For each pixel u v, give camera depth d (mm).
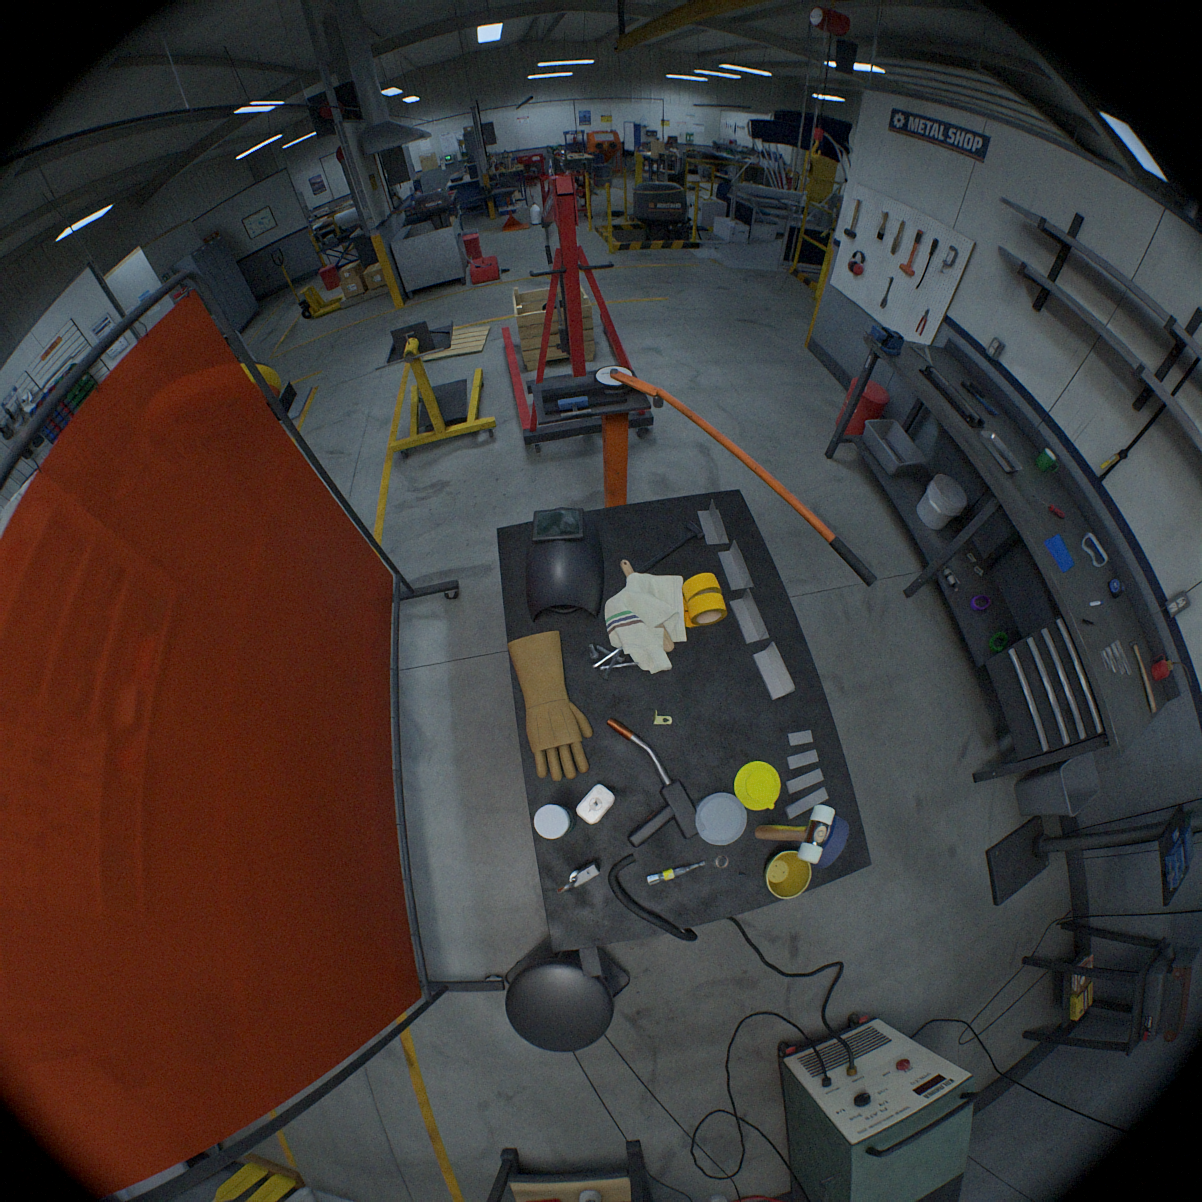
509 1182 823
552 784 905
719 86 5680
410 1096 1094
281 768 850
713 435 1177
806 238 3406
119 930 292
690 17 1103
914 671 1796
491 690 1931
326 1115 982
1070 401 987
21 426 1796
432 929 1480
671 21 1284
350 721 1239
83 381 1888
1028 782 1344
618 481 1828
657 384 2831
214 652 700
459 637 2057
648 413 2405
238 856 621
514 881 1566
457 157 7461
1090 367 797
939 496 1755
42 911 179
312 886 815
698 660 1003
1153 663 758
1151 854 619
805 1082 814
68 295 1235
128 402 451
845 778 849
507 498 2419
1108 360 682
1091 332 705
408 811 1710
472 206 6582
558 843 849
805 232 3644
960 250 1182
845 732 1714
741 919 1425
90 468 387
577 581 982
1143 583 809
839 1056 882
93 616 403
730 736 920
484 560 2241
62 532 338
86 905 256
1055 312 847
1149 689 706
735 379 2838
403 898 1236
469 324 3527
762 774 860
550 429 2391
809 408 2671
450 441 2700
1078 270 598
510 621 1083
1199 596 500
